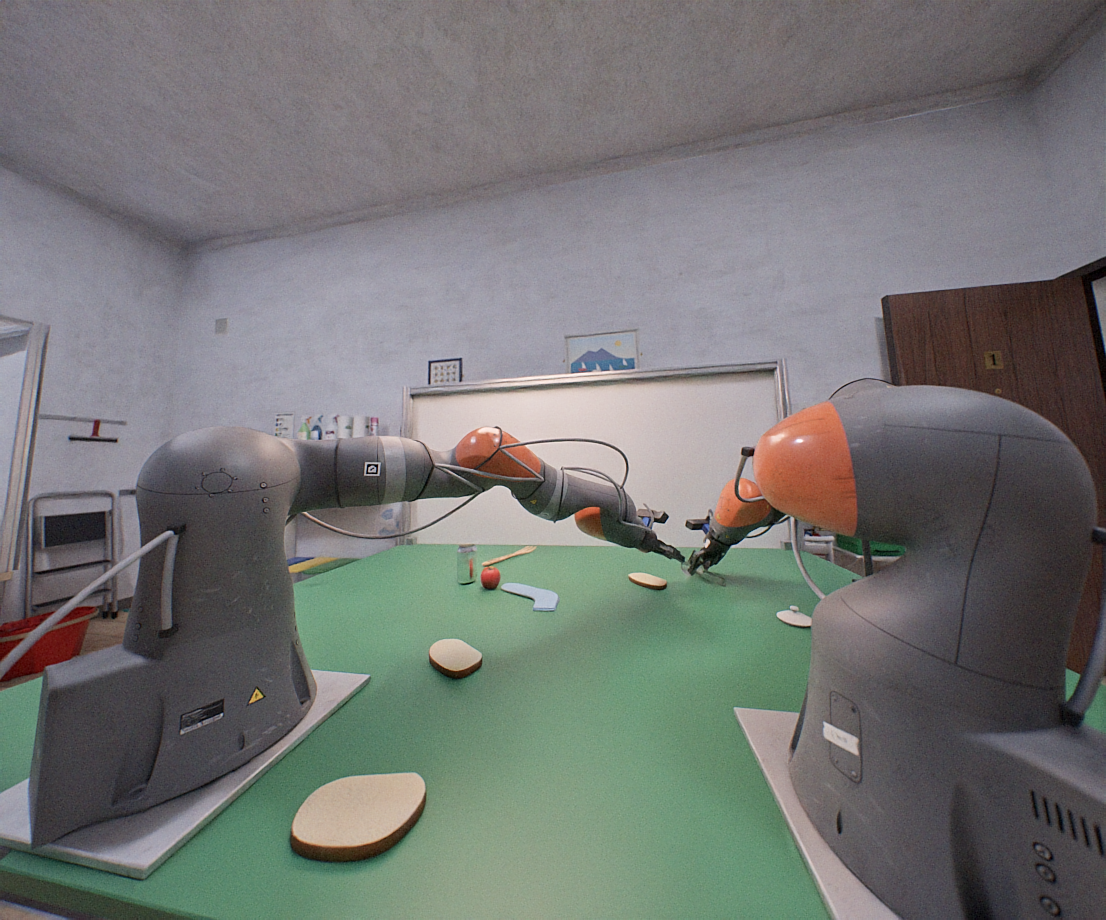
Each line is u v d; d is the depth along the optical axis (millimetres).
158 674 386
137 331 2910
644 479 1499
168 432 3080
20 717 510
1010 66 1924
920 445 281
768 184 2253
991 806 241
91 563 2530
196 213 2834
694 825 332
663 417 1510
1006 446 256
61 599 2378
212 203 2735
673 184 2381
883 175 2120
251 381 2958
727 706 493
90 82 1879
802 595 890
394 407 2651
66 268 2547
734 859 303
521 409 1631
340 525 2644
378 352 2729
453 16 1647
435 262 2705
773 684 538
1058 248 1906
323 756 425
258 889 290
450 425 1688
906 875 256
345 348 2796
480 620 795
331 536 2651
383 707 510
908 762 271
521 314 2514
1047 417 1729
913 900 250
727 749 419
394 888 288
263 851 319
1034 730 246
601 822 337
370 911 274
